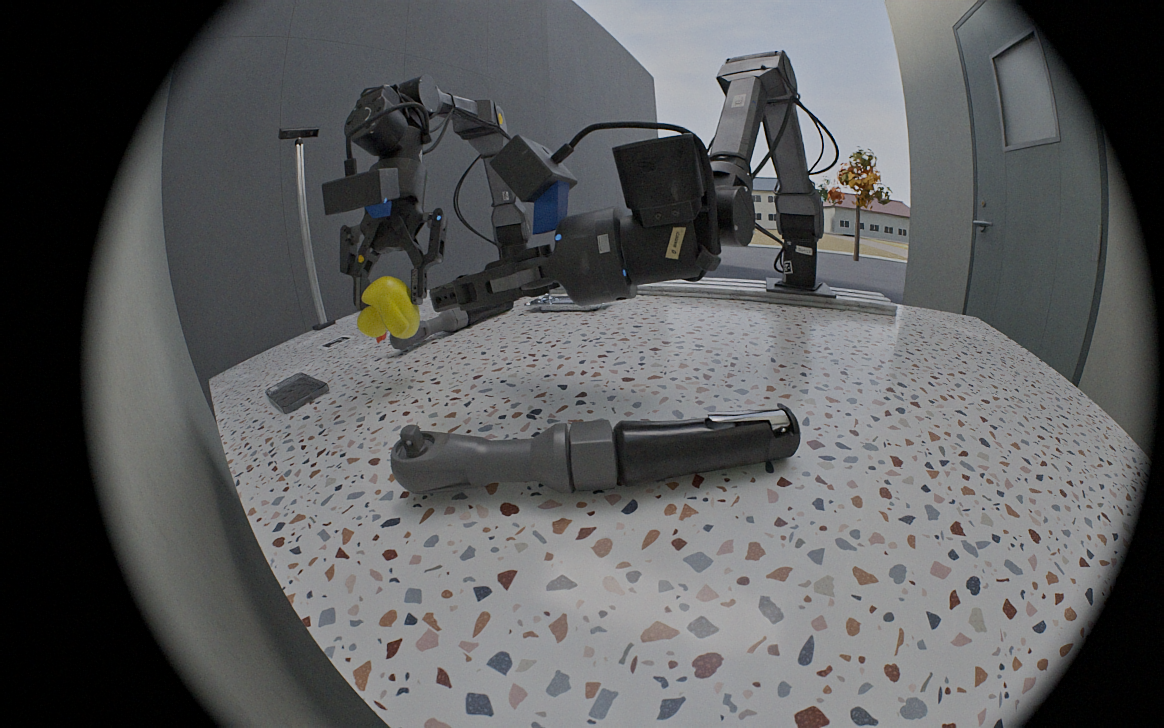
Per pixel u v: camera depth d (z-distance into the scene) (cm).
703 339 41.9
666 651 10.4
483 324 55.7
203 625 6.7
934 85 90.0
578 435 18.4
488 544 15.8
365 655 8.8
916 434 20.2
